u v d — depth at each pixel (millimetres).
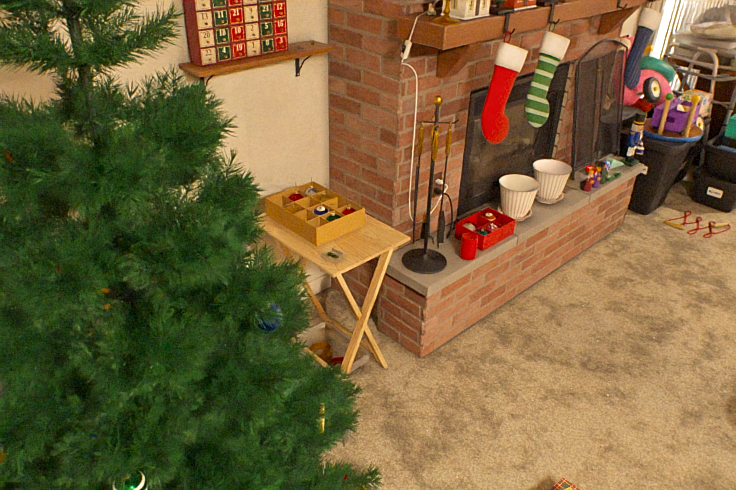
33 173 934
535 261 3039
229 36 2044
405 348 2674
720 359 2663
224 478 1256
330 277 3034
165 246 1049
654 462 2180
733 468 2166
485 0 2064
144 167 949
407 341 2647
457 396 2434
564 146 3330
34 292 963
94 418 1158
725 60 4260
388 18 2163
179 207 1116
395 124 2322
